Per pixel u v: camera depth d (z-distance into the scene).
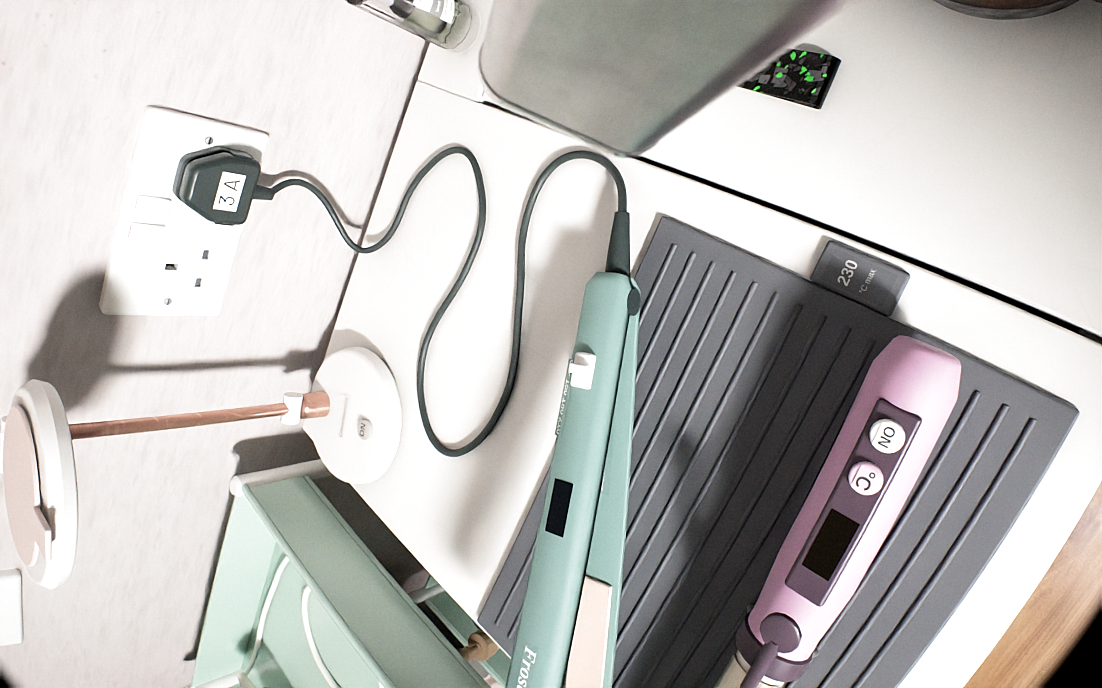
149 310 0.396
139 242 0.374
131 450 0.433
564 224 0.372
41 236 0.335
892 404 0.217
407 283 0.457
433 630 0.399
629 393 0.316
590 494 0.286
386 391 0.440
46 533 0.224
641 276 0.332
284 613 0.511
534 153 0.392
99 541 0.438
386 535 0.732
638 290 0.321
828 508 0.226
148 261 0.383
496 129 0.415
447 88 0.449
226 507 0.525
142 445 0.439
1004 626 0.214
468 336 0.414
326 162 0.466
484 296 0.408
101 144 0.342
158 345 0.420
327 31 0.423
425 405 0.432
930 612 0.230
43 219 0.332
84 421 0.397
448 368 0.423
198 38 0.360
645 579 0.314
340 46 0.435
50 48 0.302
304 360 0.528
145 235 0.373
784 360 0.282
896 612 0.239
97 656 0.471
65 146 0.327
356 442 0.451
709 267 0.308
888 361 0.224
